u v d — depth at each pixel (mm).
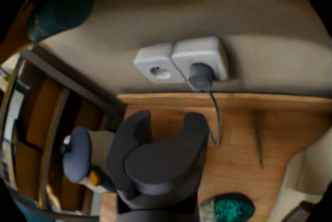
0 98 266
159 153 121
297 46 178
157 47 293
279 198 229
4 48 113
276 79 285
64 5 117
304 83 248
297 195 202
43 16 111
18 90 1552
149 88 503
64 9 120
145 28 262
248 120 372
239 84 353
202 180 370
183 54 252
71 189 517
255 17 174
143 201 96
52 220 1814
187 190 104
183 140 134
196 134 141
